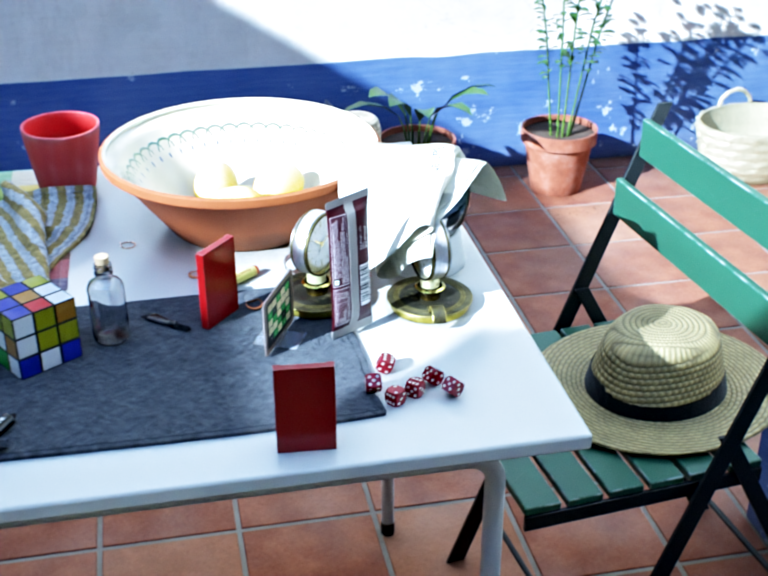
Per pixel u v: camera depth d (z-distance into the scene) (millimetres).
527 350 1279
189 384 1212
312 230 1296
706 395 1630
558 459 1555
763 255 3081
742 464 1528
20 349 1202
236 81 3323
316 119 1639
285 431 1103
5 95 3208
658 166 1719
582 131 3407
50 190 1612
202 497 1081
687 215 3300
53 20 3141
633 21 3485
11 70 3180
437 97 3470
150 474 1086
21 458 1105
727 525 1943
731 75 3636
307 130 1641
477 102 3504
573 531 2114
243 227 1427
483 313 1350
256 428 1143
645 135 1742
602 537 2099
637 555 2057
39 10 3122
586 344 1798
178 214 1419
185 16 3208
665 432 1597
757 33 3587
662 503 2183
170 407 1175
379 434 1141
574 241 3155
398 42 3367
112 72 3239
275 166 1561
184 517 2148
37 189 1618
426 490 2217
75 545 2081
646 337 1624
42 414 1164
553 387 1214
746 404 1466
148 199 1389
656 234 1684
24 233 1465
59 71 3208
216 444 1127
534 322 2773
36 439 1127
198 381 1217
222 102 1666
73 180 1614
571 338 1811
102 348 1275
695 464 1545
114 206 1612
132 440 1126
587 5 3432
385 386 1216
